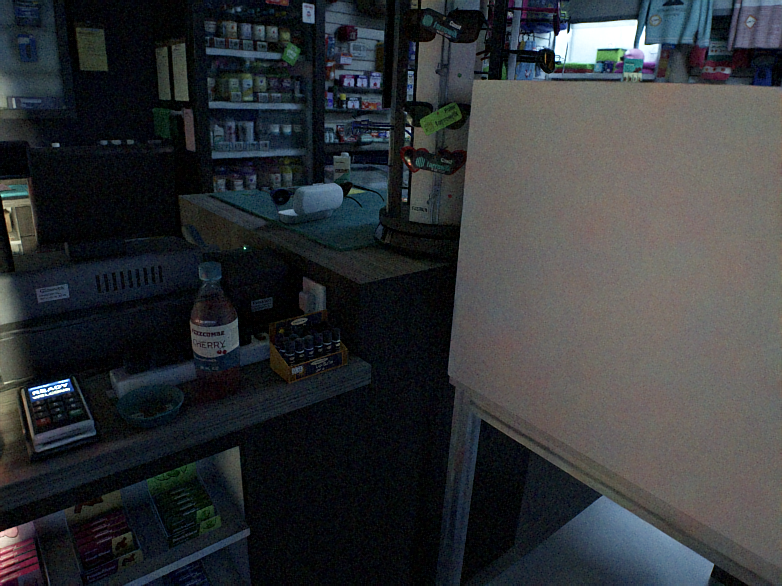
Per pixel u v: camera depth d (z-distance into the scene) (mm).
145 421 762
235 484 973
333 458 1035
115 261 949
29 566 787
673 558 1421
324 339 962
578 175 743
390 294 1036
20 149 814
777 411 591
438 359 1191
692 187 624
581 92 715
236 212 1519
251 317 1120
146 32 2955
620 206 702
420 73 1049
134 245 1069
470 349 985
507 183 846
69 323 890
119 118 3003
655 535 1502
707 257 625
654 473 730
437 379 1210
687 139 618
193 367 904
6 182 2727
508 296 888
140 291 992
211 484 1057
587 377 792
